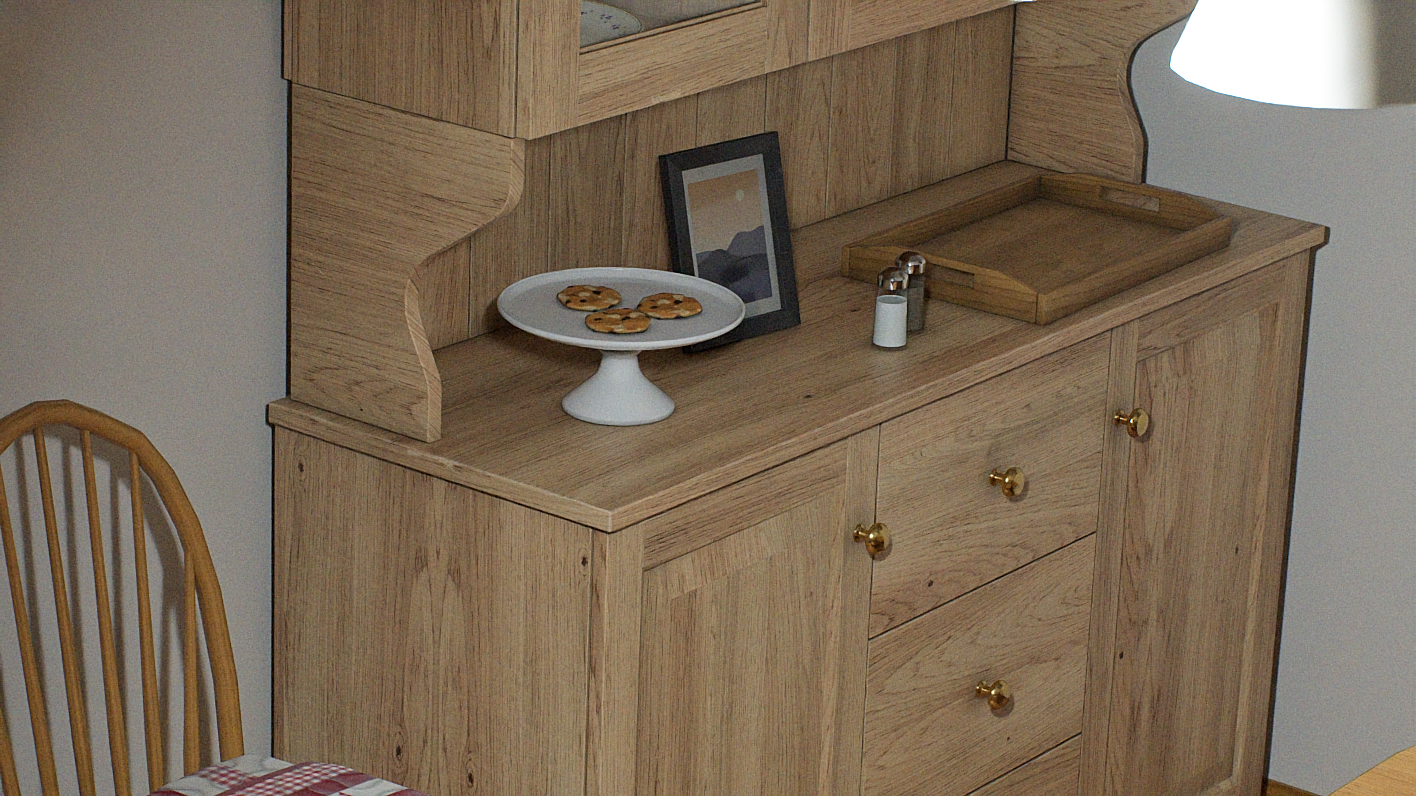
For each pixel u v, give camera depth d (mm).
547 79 3669
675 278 4032
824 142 4595
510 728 3845
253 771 3698
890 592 4128
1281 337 4698
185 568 3766
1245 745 4867
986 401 4194
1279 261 4651
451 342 4132
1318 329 4802
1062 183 4705
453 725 3894
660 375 4067
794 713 4036
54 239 3681
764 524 3926
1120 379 4412
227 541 3971
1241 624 4798
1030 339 4230
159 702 3944
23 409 3601
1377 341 4754
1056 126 4861
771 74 4480
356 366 3879
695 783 3920
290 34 3832
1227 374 4613
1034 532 4337
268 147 3887
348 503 3916
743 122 4458
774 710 4004
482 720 3867
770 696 3993
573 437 3875
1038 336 4241
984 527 4250
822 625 4051
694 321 3909
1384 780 3360
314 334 3906
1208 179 4852
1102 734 4567
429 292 4085
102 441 3794
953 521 4196
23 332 3677
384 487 3878
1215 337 4582
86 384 3759
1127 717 4609
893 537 4108
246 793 3621
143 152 3749
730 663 3921
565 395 3969
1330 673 4906
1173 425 4537
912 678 4202
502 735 3854
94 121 3688
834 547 4033
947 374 4106
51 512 3631
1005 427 4237
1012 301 4291
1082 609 4462
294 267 3902
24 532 3737
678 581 3823
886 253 4377
